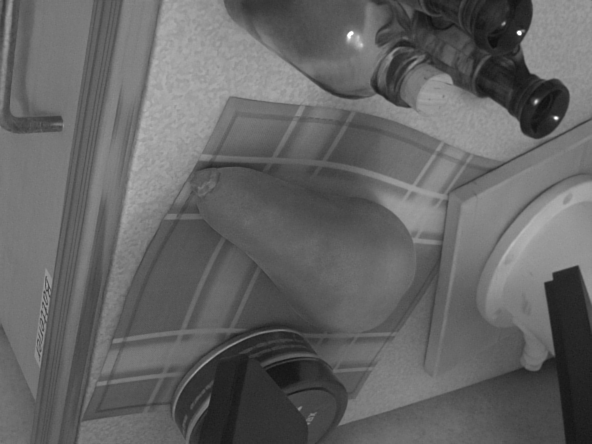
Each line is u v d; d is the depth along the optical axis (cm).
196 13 28.9
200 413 41.2
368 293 33.4
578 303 11.8
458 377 58.2
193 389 42.0
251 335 42.0
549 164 42.3
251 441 15.6
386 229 33.7
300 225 32.6
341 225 33.1
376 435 56.3
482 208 42.1
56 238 44.0
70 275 36.1
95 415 42.0
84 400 41.2
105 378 40.3
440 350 50.7
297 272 33.6
